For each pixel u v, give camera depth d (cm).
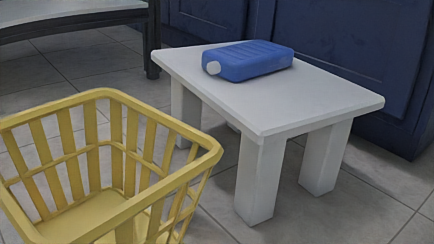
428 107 61.3
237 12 90.1
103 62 116.5
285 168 69.1
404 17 58.2
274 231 53.8
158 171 51.2
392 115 65.0
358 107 50.7
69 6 84.8
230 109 46.6
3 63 110.8
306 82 57.4
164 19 118.3
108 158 67.9
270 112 46.3
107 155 68.8
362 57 67.5
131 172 55.9
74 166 54.1
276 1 79.8
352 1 65.9
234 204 56.6
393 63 62.2
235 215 56.3
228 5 92.0
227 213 56.6
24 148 68.4
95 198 56.9
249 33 91.6
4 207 30.5
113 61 118.1
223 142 76.2
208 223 54.3
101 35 146.0
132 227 34.6
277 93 52.4
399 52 60.8
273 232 53.6
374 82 66.1
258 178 49.5
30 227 28.5
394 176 69.1
